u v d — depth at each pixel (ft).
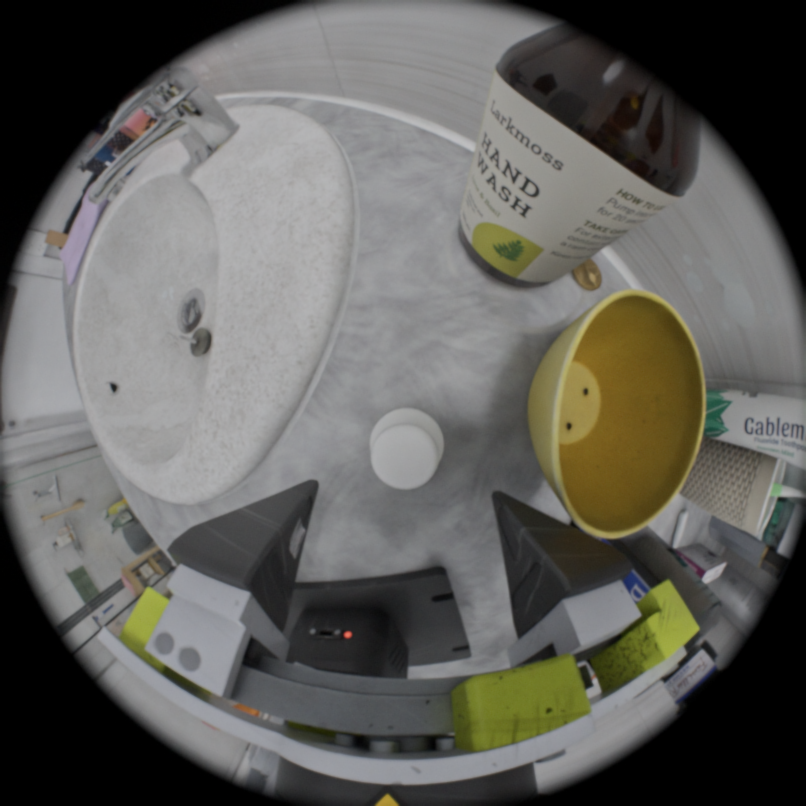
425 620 0.488
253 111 0.346
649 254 0.310
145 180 0.387
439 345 0.456
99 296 0.580
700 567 0.315
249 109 0.344
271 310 0.412
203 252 0.802
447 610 0.481
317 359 0.447
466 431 0.469
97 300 0.573
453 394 0.463
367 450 0.481
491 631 0.521
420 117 0.375
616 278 0.417
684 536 0.467
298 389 0.441
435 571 0.484
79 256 0.447
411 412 0.438
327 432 0.482
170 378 0.854
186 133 0.236
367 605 0.489
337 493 0.494
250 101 0.379
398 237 0.438
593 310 0.215
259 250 0.401
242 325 0.417
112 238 0.501
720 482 0.259
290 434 0.486
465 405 0.464
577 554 0.177
